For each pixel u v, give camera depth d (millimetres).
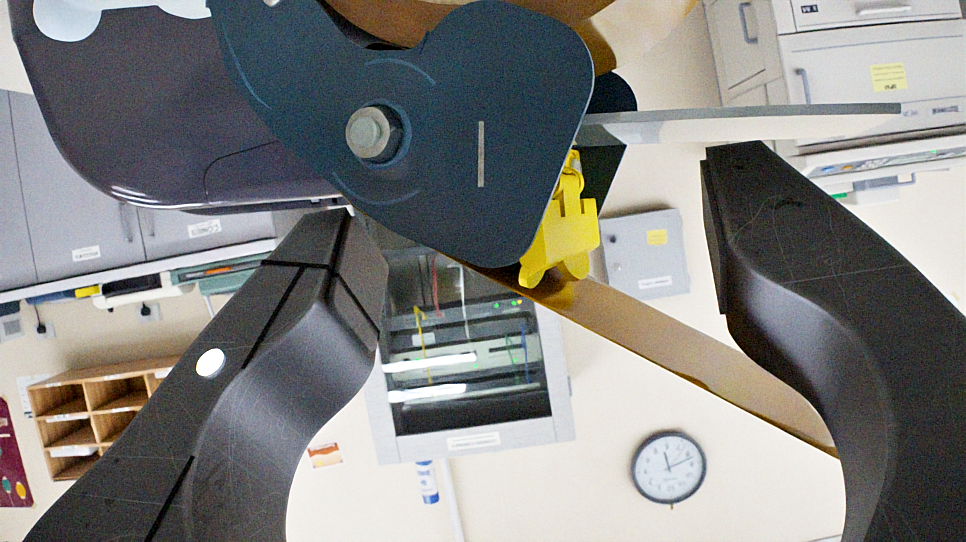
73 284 2011
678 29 2322
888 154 1599
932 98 1607
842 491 2461
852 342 68
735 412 2468
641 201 2412
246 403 96
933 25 1581
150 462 87
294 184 259
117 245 2005
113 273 1991
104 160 243
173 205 253
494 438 1991
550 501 2582
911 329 66
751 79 1910
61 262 2033
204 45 248
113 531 81
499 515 2609
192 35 247
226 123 252
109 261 2014
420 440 2015
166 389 96
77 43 238
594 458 2543
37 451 2805
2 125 2001
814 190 83
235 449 95
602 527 2574
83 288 2081
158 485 84
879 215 2323
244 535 91
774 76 1725
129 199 249
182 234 1978
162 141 247
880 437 63
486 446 1996
